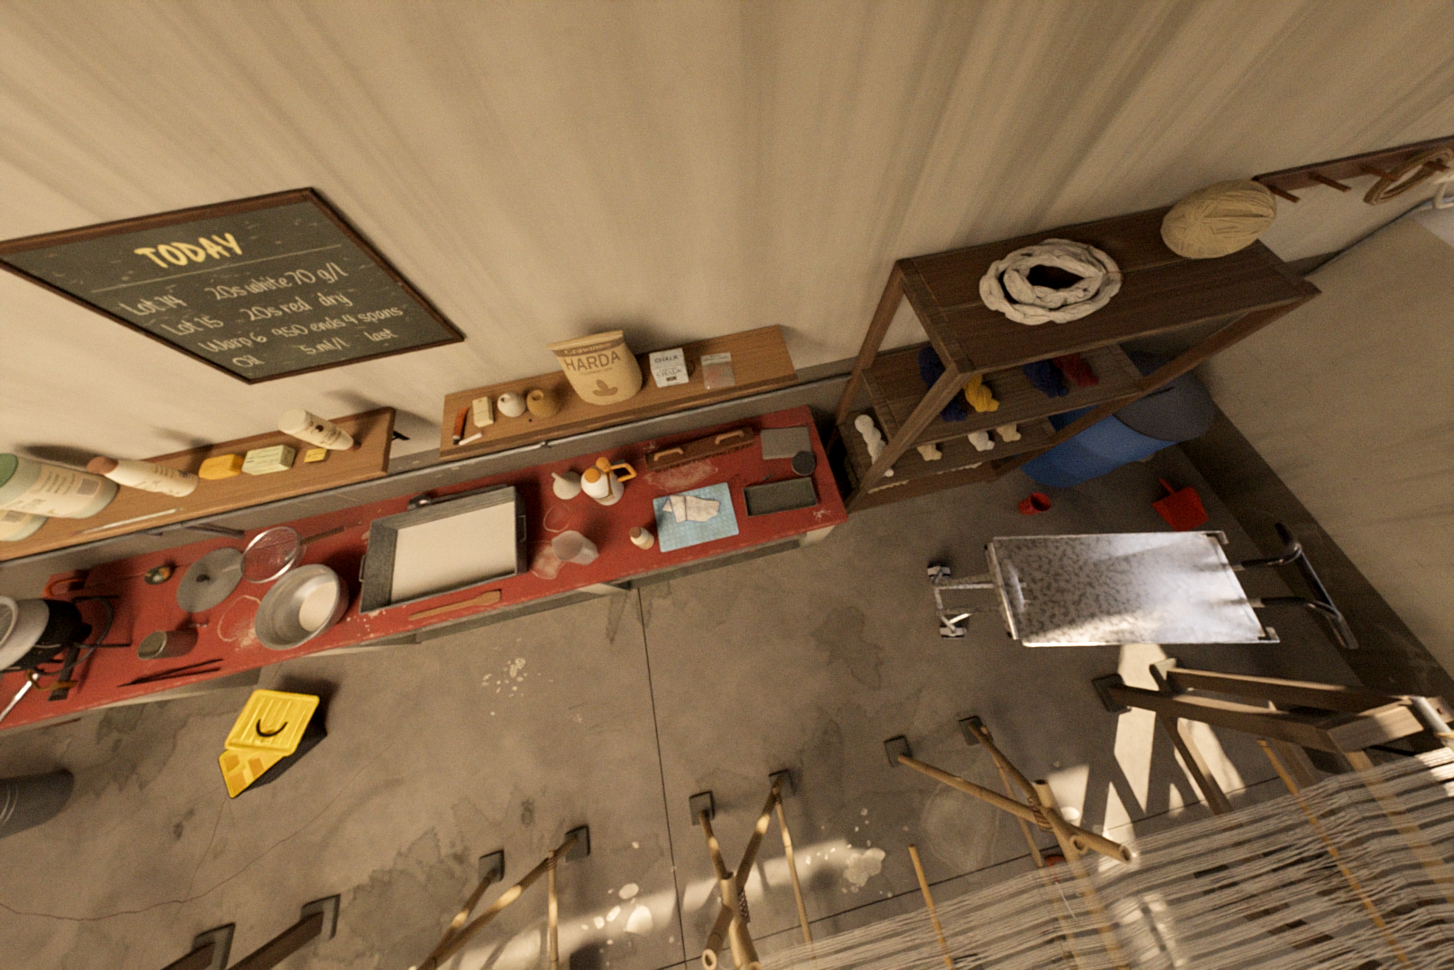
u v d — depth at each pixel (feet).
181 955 5.455
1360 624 6.125
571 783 6.081
